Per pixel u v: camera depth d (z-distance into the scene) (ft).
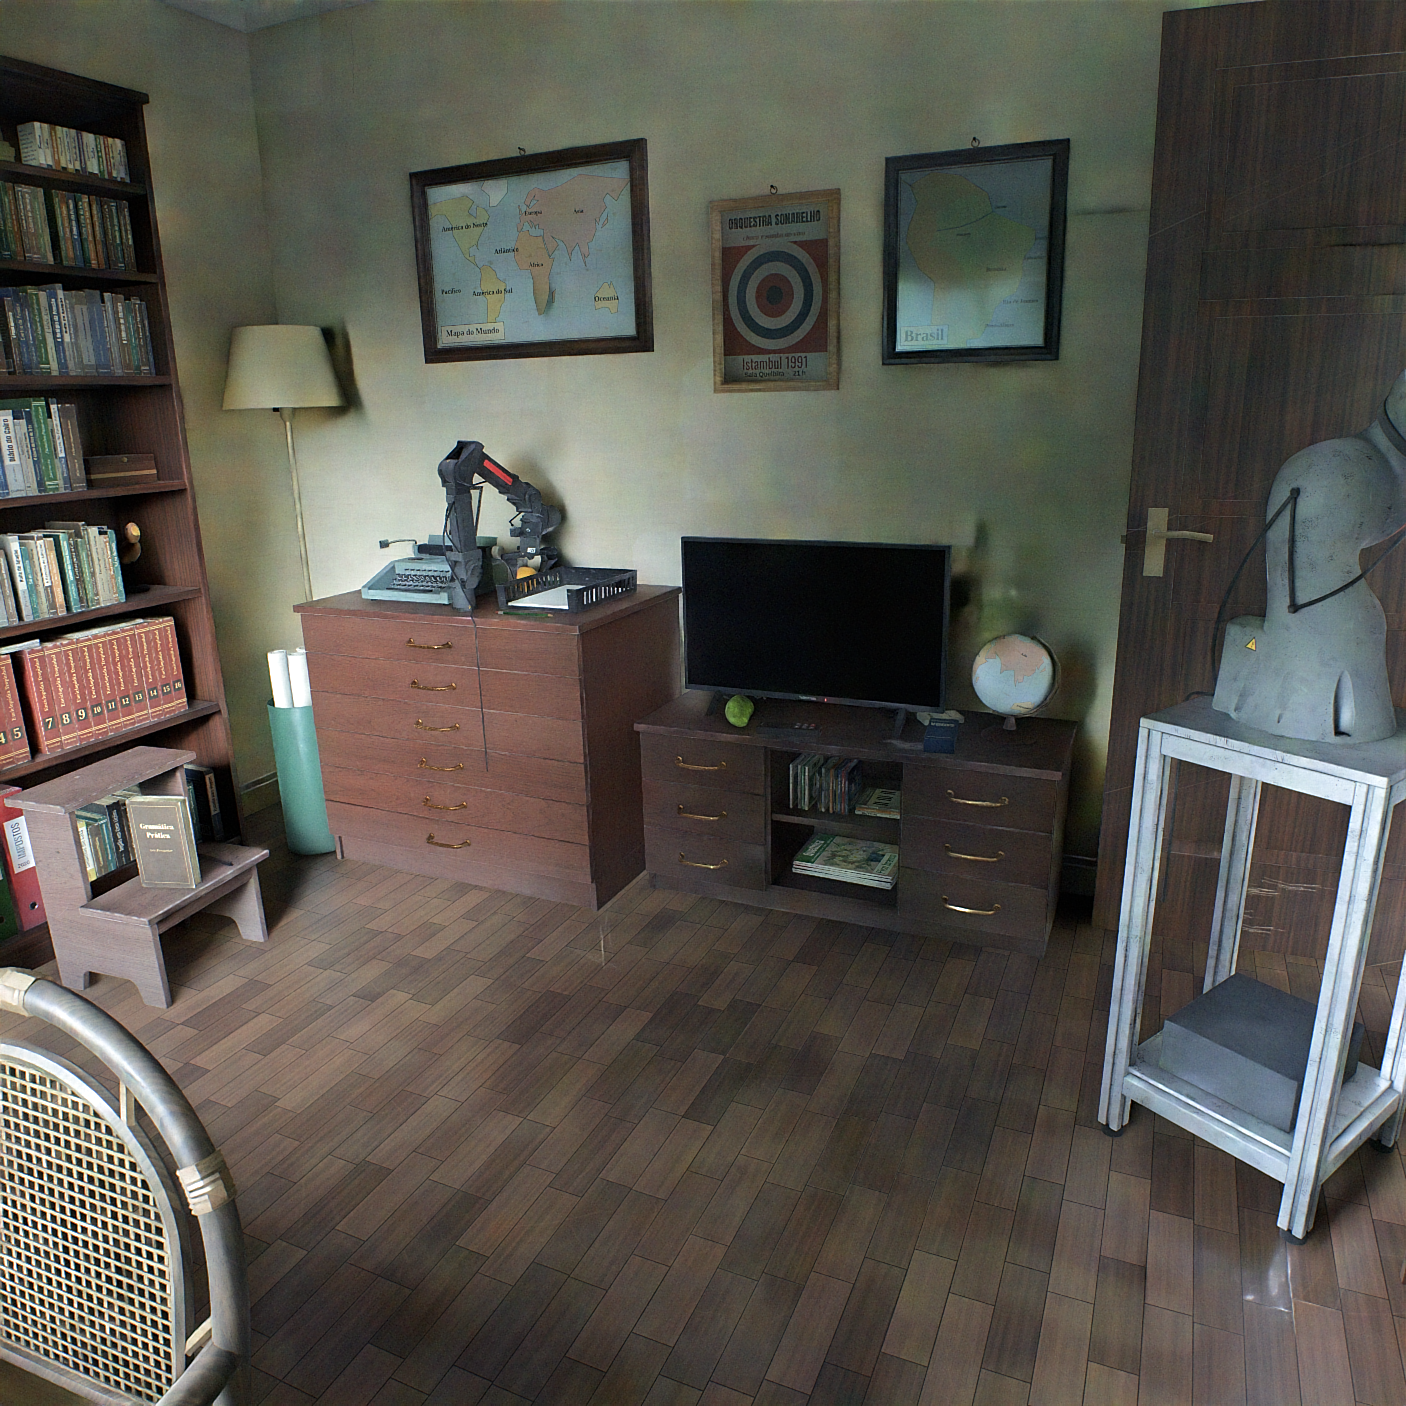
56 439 8.190
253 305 11.000
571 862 9.069
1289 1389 4.502
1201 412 7.342
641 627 9.455
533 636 8.604
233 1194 2.574
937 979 7.968
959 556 8.959
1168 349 7.294
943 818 8.169
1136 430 7.515
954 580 9.032
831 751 8.372
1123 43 7.453
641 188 9.145
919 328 8.563
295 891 9.683
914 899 8.457
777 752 8.891
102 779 7.949
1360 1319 4.838
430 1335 4.931
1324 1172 5.255
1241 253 6.966
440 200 10.063
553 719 8.743
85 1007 2.656
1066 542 8.565
